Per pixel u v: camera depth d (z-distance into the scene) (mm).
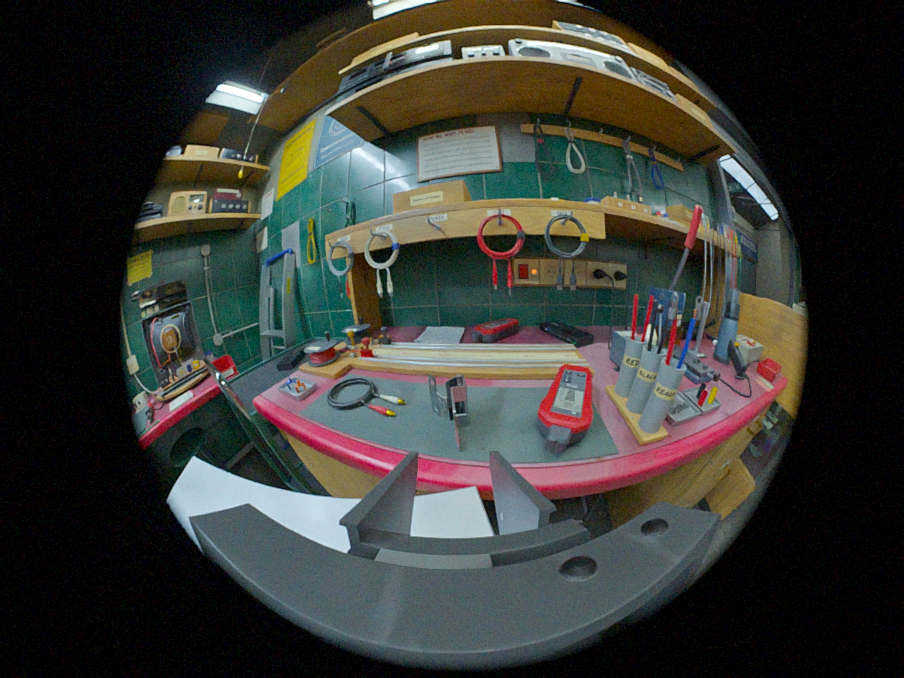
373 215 679
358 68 230
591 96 259
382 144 570
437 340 592
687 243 247
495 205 389
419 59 212
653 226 333
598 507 566
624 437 188
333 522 91
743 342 195
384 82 253
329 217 710
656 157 353
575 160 482
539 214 377
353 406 291
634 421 196
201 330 494
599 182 491
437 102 396
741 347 190
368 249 450
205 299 517
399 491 54
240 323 820
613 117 320
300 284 852
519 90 323
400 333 708
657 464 129
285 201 717
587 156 464
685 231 281
